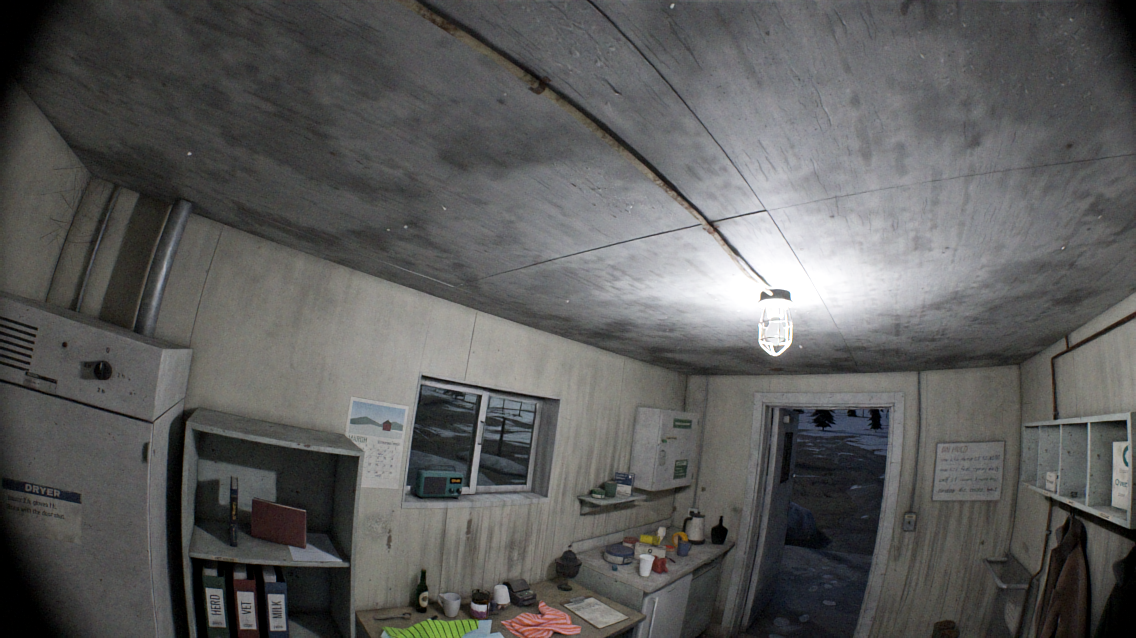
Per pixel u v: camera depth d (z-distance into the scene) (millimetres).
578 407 2376
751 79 415
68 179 524
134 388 522
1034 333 1006
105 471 430
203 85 421
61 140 436
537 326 2110
